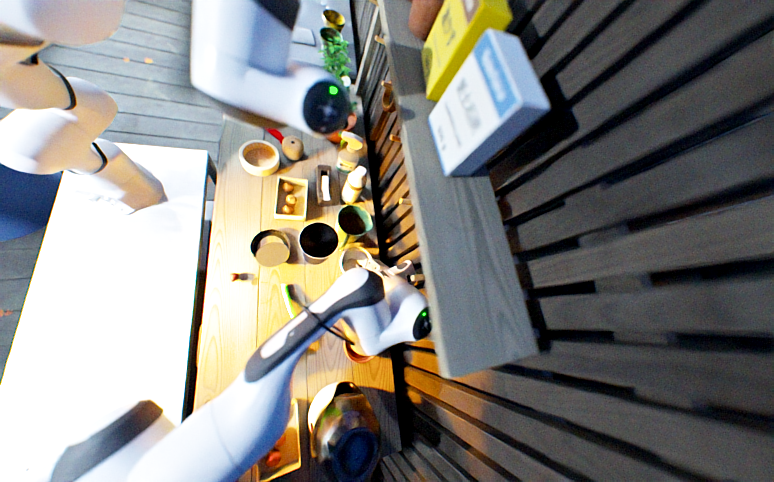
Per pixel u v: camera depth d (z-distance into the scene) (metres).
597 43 0.316
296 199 0.889
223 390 0.670
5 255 1.156
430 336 0.556
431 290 0.318
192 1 1.985
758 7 0.207
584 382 1.981
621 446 0.310
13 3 0.257
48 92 0.481
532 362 0.404
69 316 0.709
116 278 0.772
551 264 0.374
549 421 0.391
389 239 0.994
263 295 0.778
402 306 0.491
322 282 0.856
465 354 0.301
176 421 0.717
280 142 0.970
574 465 0.344
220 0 0.248
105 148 0.676
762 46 0.205
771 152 0.202
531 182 0.403
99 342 0.713
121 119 1.520
